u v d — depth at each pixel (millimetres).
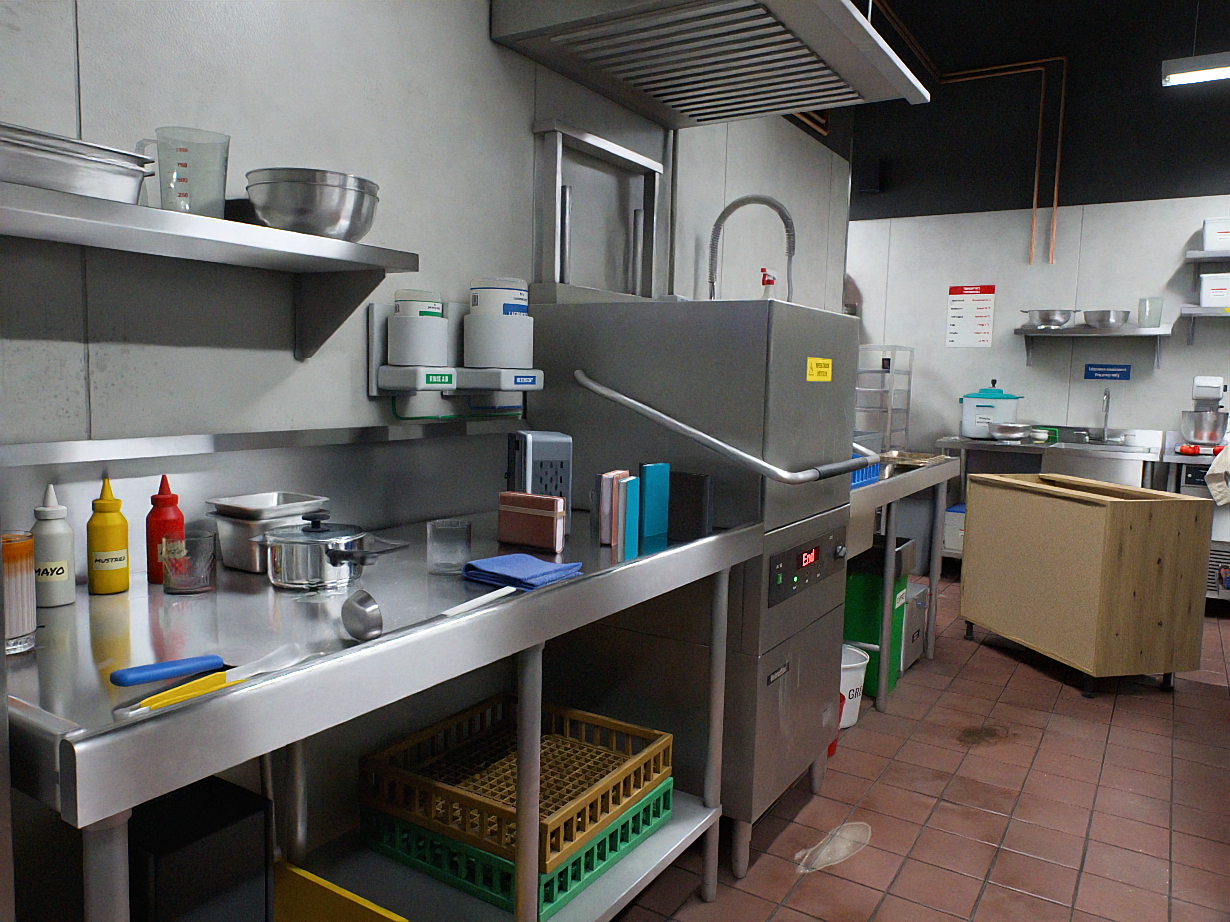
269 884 1457
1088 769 2975
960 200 6085
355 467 1984
